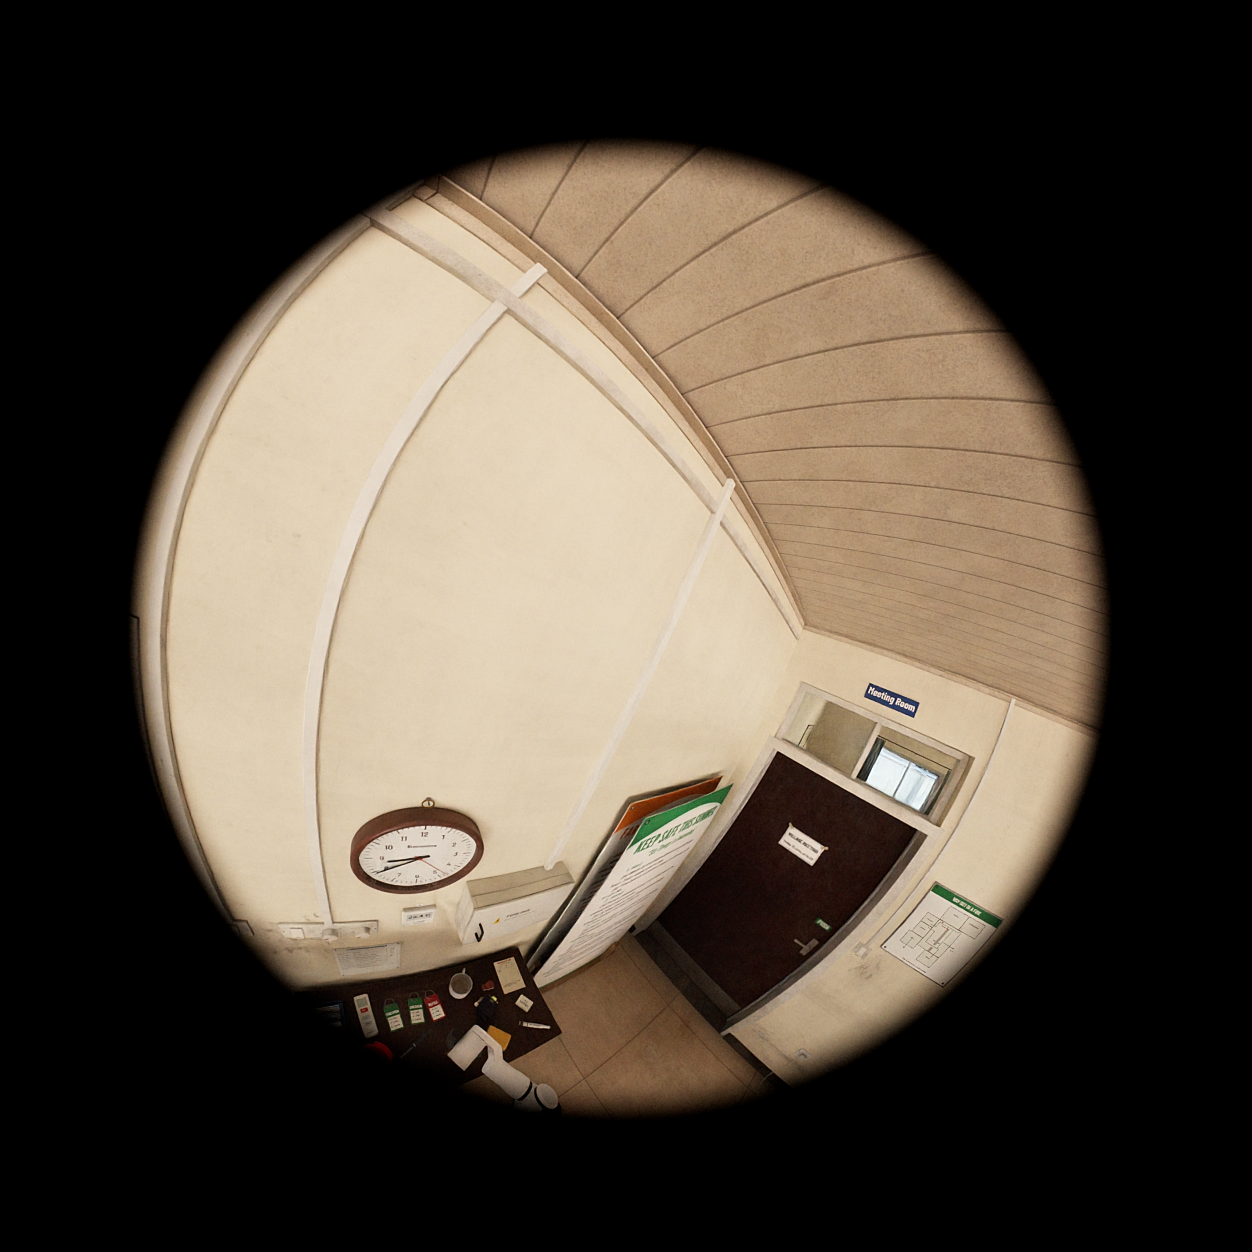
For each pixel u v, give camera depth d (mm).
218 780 158
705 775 1245
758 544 862
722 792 1206
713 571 737
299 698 247
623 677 641
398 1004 335
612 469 456
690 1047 674
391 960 407
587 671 568
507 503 371
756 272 174
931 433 232
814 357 251
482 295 220
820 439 389
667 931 1499
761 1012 730
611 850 855
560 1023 731
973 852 515
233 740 179
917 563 503
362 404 204
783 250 134
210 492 116
